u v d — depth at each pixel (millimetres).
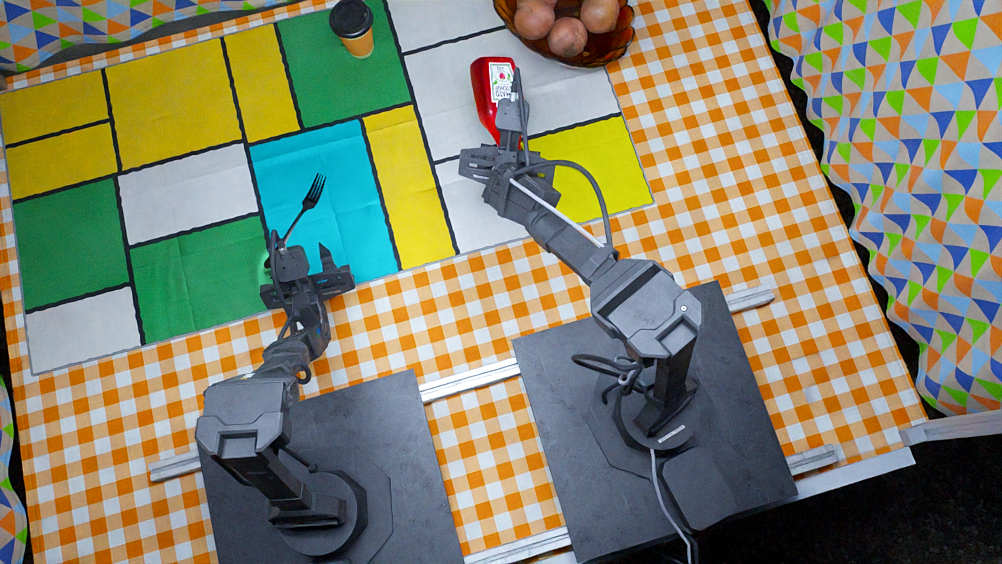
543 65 1474
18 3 1350
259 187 1413
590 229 1387
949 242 1139
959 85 1037
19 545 1237
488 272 1368
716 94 1456
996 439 2113
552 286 1360
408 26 1498
